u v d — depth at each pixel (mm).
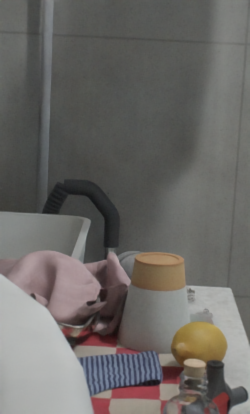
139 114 2033
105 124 2039
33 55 2011
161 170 2057
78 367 217
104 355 857
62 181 2067
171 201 2071
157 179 2061
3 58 2014
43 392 194
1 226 1838
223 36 1994
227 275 2103
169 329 888
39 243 1841
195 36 1995
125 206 2076
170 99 2024
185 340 821
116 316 918
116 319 919
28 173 2065
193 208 2073
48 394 193
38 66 2016
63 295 944
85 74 2017
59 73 2018
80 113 2035
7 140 2051
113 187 2067
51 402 189
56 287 951
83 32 1999
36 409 185
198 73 2011
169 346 888
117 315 920
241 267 2099
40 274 987
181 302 896
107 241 1910
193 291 1075
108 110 2032
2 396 192
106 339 922
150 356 849
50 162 2059
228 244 2088
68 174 2063
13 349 220
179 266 893
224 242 2088
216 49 2000
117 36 1999
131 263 1058
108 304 964
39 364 211
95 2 1985
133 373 816
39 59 2013
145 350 887
